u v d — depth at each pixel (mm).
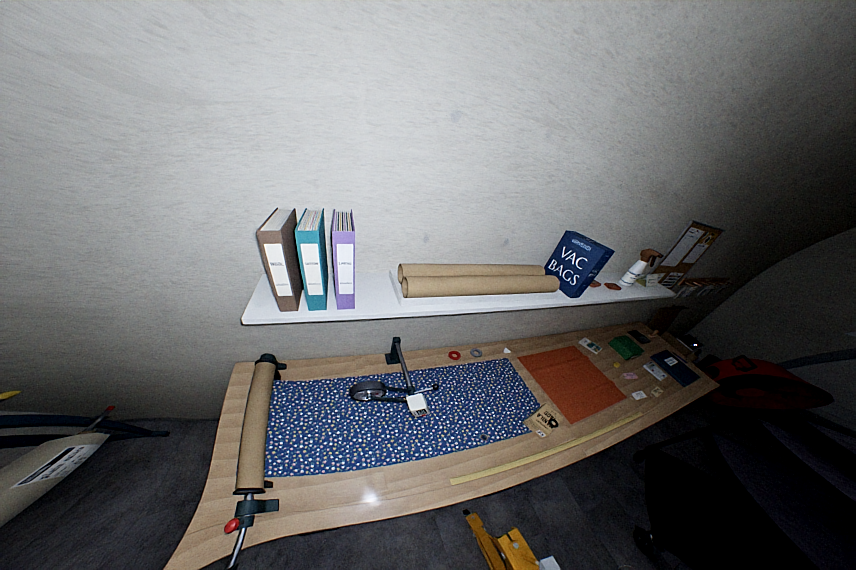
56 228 456
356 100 460
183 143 422
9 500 709
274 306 601
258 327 876
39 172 391
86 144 376
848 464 768
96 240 495
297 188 572
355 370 1057
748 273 1860
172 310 723
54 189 410
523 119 560
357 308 643
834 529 840
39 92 336
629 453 1514
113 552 847
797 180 994
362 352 1142
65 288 557
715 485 1199
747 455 1004
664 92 552
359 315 625
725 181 875
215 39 328
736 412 1901
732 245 1341
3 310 567
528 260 949
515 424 913
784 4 495
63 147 374
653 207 893
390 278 781
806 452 823
